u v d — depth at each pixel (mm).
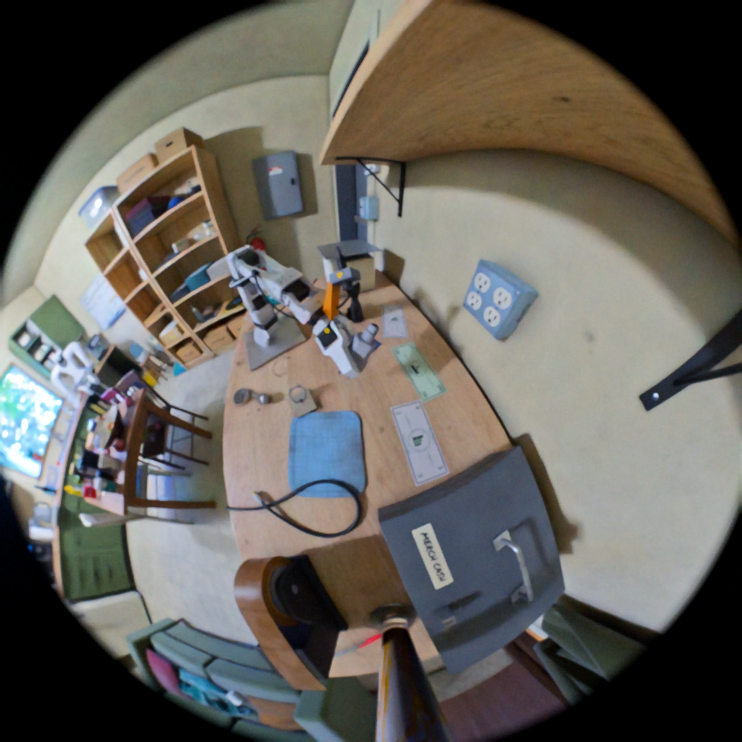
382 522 147
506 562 93
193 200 348
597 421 105
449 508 153
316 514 206
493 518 137
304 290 224
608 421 87
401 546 129
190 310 1048
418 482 242
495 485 163
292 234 1185
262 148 384
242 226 886
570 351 142
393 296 544
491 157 92
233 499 195
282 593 71
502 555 102
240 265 189
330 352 245
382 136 109
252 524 176
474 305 253
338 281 209
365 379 356
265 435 277
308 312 218
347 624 76
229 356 1490
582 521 86
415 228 374
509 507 142
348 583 135
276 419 298
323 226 1237
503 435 282
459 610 61
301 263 1480
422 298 493
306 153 572
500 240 185
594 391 111
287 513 201
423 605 74
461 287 325
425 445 279
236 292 1352
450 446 277
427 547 126
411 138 109
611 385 84
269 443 269
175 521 379
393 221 453
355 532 193
